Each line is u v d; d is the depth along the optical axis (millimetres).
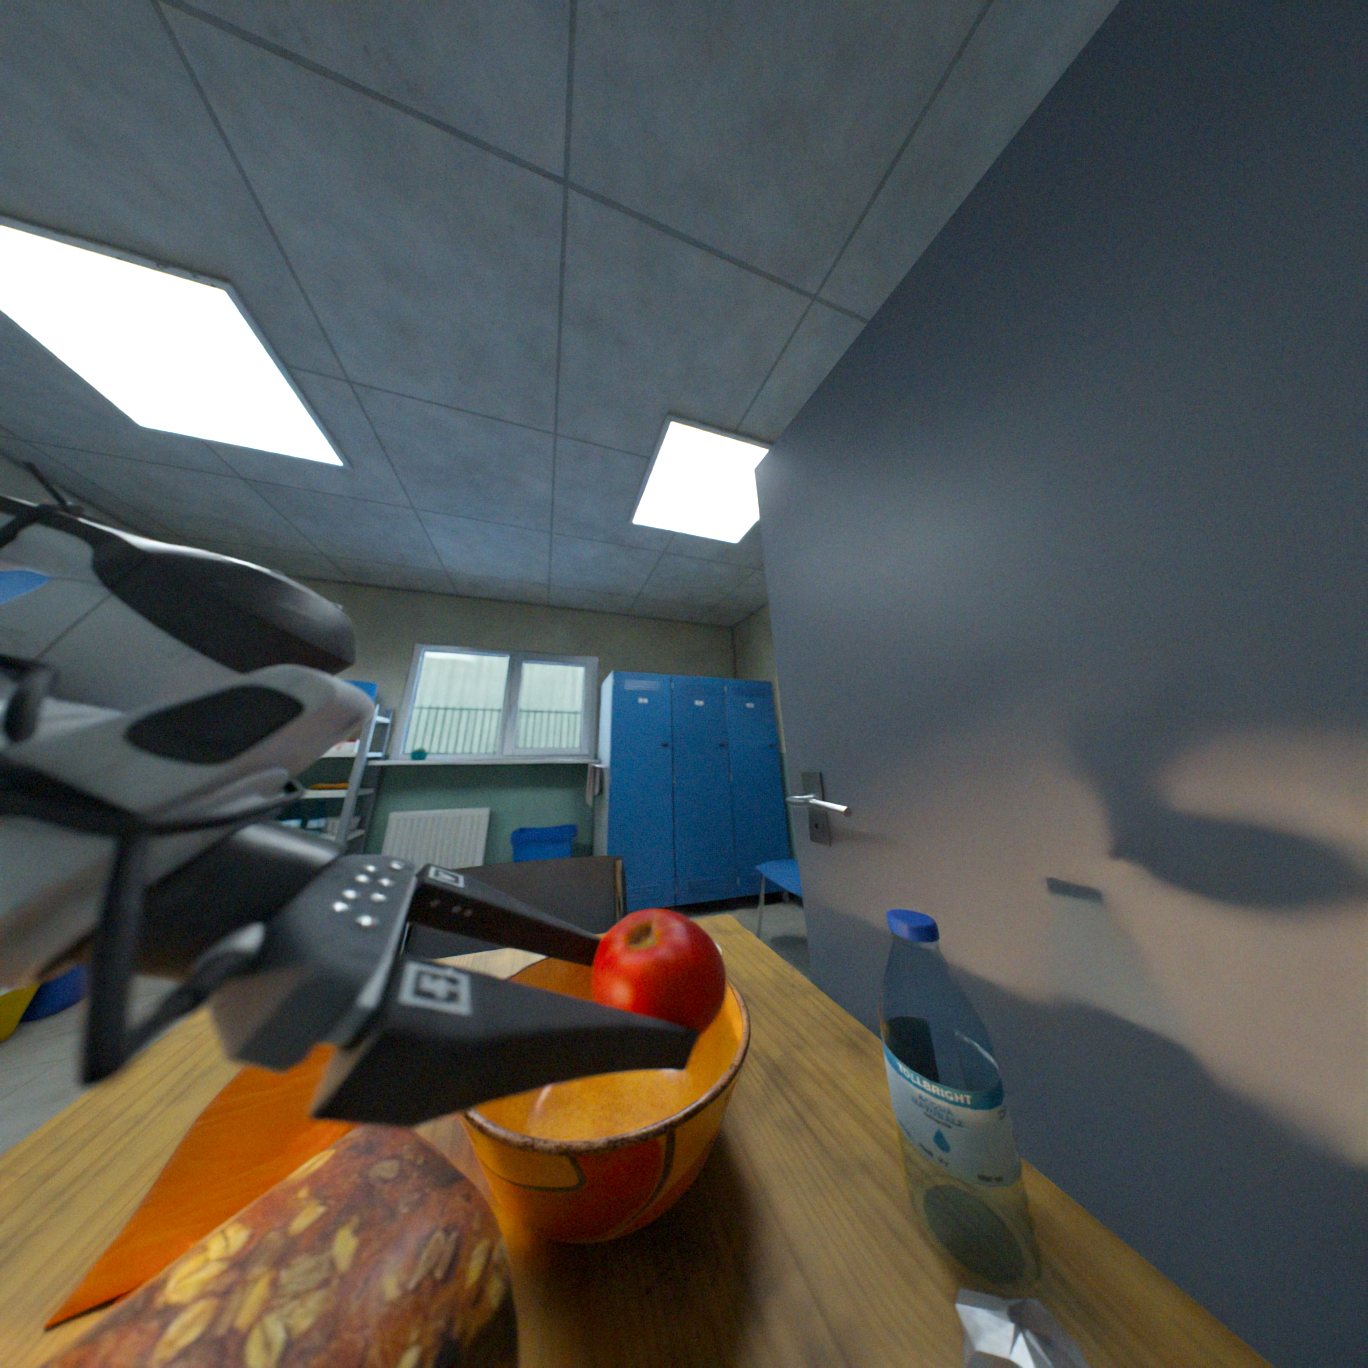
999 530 390
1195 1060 250
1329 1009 211
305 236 786
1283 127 253
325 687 114
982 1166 203
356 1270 135
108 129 652
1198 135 288
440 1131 276
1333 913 213
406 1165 168
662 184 718
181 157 682
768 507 813
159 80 605
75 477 1451
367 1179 162
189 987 75
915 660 462
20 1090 934
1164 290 297
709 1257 206
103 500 1580
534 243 799
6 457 1348
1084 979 301
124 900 71
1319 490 229
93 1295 191
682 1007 143
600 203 742
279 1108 291
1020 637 364
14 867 75
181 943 93
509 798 2244
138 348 988
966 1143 207
